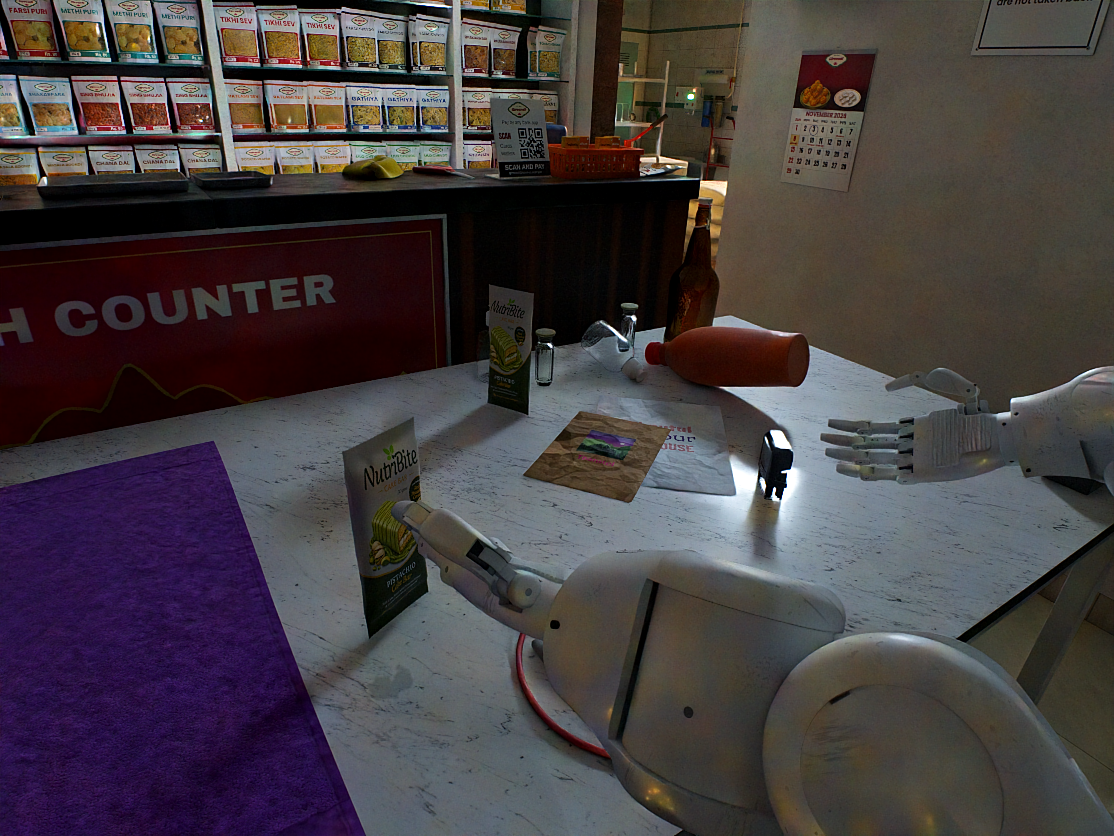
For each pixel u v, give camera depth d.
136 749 0.462
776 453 0.770
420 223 1.150
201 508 0.734
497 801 0.445
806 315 2.369
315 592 0.625
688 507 0.781
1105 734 1.445
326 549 0.684
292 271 1.066
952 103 1.799
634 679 0.283
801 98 2.190
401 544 0.564
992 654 1.661
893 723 0.189
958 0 1.727
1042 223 1.678
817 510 0.784
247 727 0.484
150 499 0.746
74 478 0.778
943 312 1.948
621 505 0.780
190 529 0.698
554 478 0.826
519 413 0.995
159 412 1.040
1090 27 1.497
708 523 0.753
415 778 0.458
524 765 0.470
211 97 2.474
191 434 0.897
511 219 1.248
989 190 1.769
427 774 0.461
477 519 0.743
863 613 0.626
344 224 1.077
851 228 2.145
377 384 1.073
